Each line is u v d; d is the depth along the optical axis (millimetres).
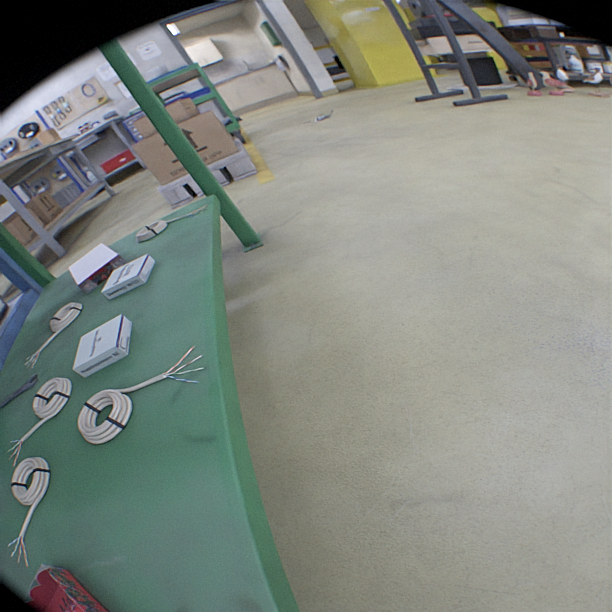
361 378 558
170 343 421
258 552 226
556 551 313
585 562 290
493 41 1388
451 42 1262
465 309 591
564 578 286
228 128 2130
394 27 2582
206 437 309
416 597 321
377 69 3076
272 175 1399
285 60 4029
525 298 569
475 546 348
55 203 2074
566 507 345
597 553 293
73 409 399
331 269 771
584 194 728
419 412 491
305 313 696
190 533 246
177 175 1411
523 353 504
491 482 397
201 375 366
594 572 277
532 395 457
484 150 1040
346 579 357
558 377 461
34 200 1806
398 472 441
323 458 484
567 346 488
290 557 394
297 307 716
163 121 623
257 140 2242
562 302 542
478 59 1823
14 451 385
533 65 2873
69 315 573
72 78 2358
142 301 523
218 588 207
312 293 732
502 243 678
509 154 976
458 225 759
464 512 381
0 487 344
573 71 1662
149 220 1544
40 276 815
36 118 2578
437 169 1002
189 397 349
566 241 633
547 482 374
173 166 1370
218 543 235
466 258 676
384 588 338
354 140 1486
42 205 1896
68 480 319
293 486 466
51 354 525
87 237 1877
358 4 2232
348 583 353
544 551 318
